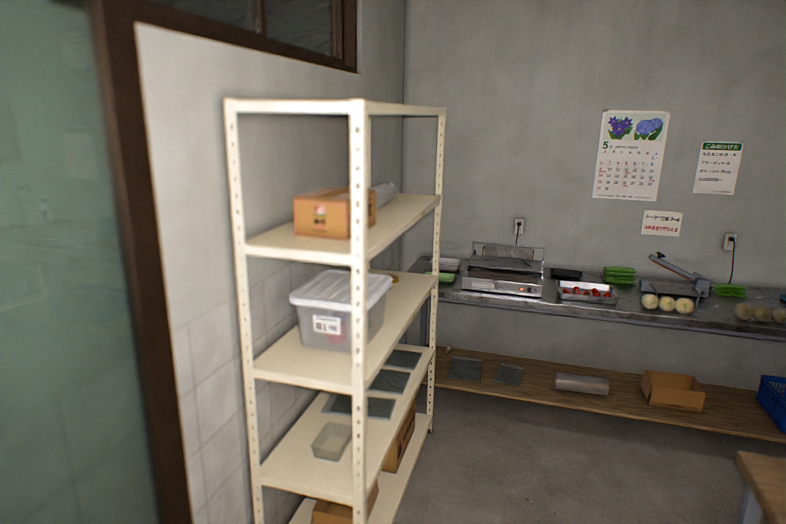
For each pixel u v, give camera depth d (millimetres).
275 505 2007
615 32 2826
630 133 2936
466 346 3587
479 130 3172
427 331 3643
